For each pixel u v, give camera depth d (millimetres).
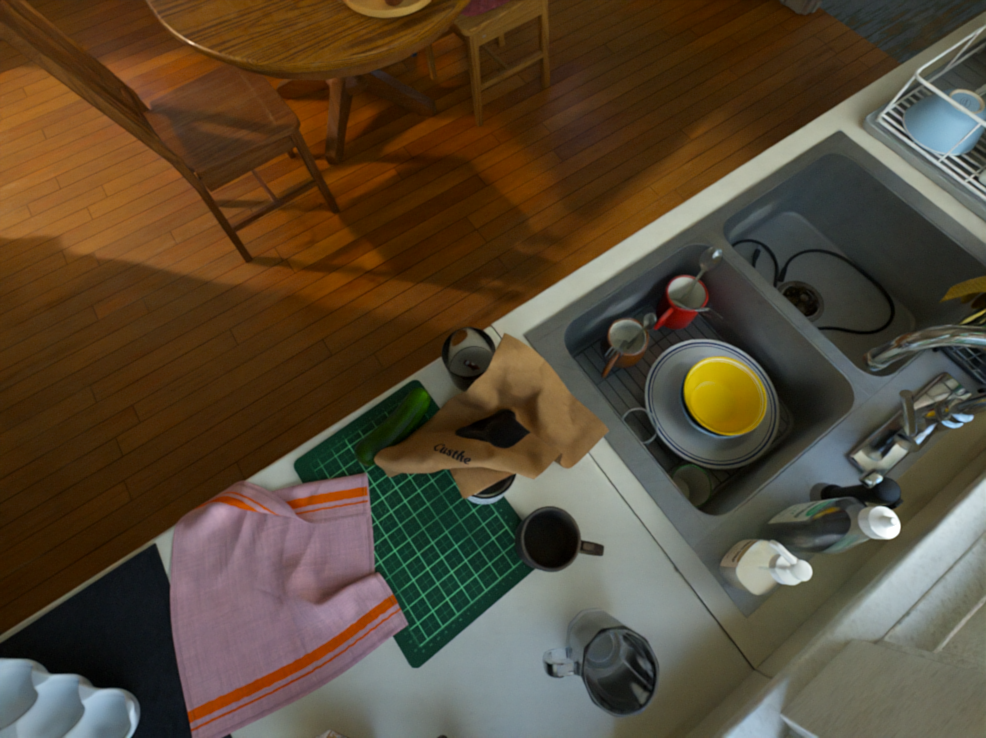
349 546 715
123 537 1577
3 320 1872
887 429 772
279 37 1380
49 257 1980
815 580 703
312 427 1716
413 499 742
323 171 2152
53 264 1967
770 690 559
